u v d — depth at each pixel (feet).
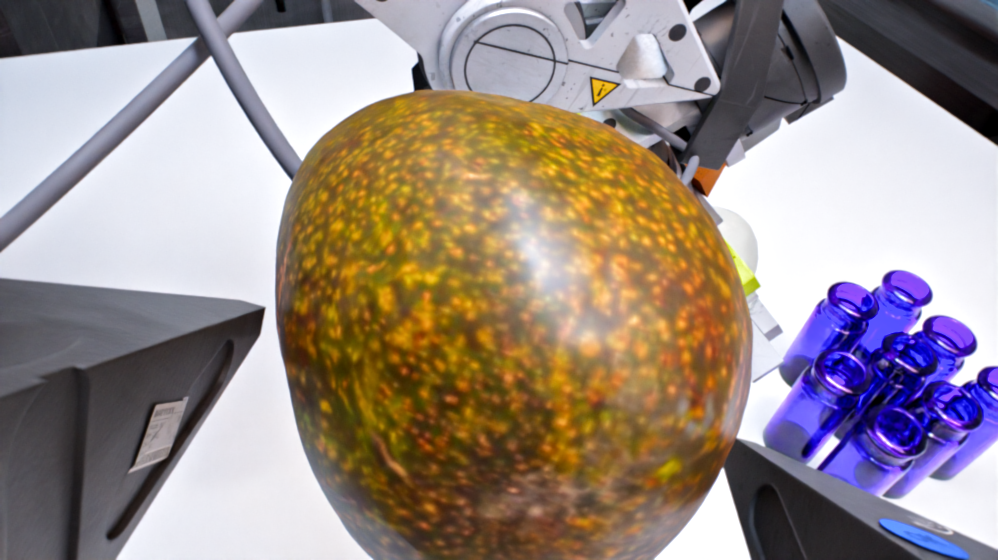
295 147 2.005
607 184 0.267
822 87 0.878
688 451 0.245
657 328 0.239
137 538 1.174
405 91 2.272
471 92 0.328
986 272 1.855
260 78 2.259
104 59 2.270
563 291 0.235
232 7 0.454
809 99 0.912
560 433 0.231
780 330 1.214
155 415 0.215
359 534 0.281
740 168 2.111
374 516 0.262
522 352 0.231
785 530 0.289
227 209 1.790
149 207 1.772
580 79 0.778
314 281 0.273
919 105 2.493
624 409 0.232
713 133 0.858
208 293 1.580
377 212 0.262
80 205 1.756
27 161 1.865
